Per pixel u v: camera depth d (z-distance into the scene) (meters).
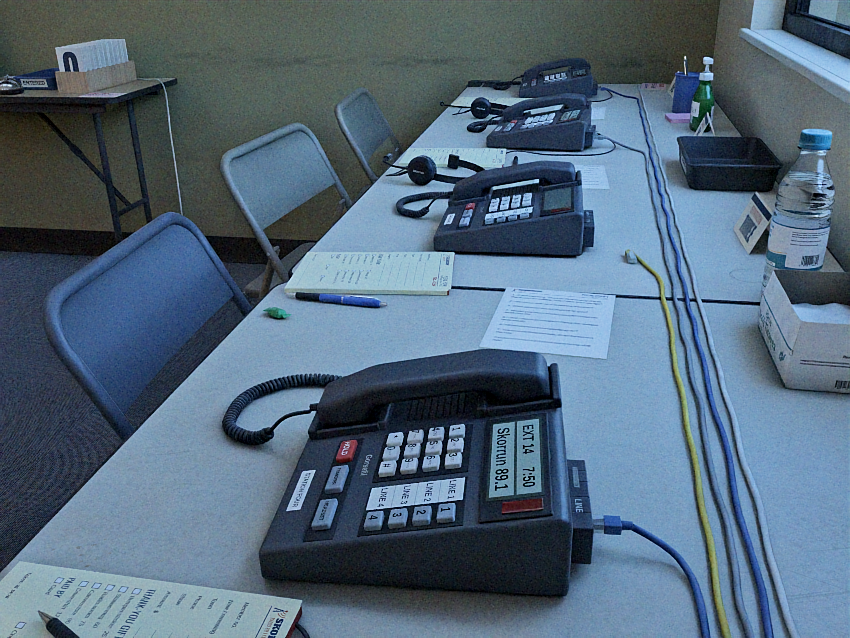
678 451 0.709
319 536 0.555
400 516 0.549
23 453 2.062
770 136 1.757
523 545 0.529
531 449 0.592
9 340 2.682
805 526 0.614
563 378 0.834
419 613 0.541
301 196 2.015
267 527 0.626
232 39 2.950
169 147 3.175
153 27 2.988
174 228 1.374
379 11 2.810
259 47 2.943
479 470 0.588
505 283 1.076
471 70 2.832
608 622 0.530
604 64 2.740
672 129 1.966
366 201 1.448
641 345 0.900
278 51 2.936
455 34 2.793
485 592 0.558
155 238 1.327
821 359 0.783
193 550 0.604
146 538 0.617
